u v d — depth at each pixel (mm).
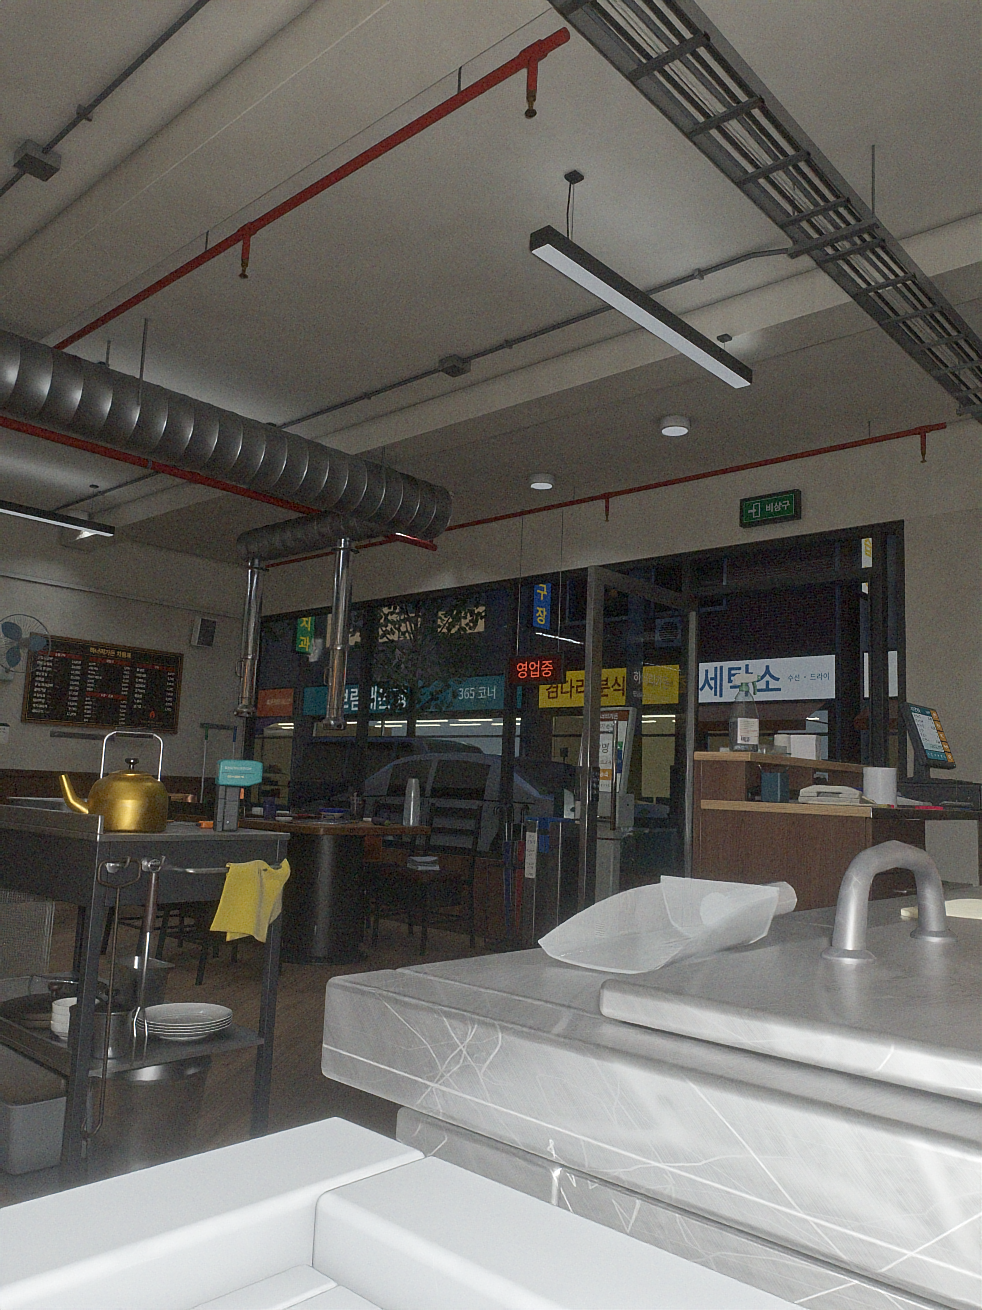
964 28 2327
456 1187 284
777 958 385
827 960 386
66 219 3208
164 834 1927
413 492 5077
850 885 394
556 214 3147
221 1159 298
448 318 3877
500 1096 316
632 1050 291
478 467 5662
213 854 2008
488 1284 233
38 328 3762
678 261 3393
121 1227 250
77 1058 1780
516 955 450
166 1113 1969
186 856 1963
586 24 2108
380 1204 271
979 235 3033
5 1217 253
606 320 3838
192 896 1967
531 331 3957
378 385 4558
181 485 6227
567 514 6278
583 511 6191
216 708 8276
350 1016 369
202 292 3753
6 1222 250
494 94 2615
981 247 3024
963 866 3679
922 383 4286
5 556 7068
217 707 8283
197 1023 2014
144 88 2650
